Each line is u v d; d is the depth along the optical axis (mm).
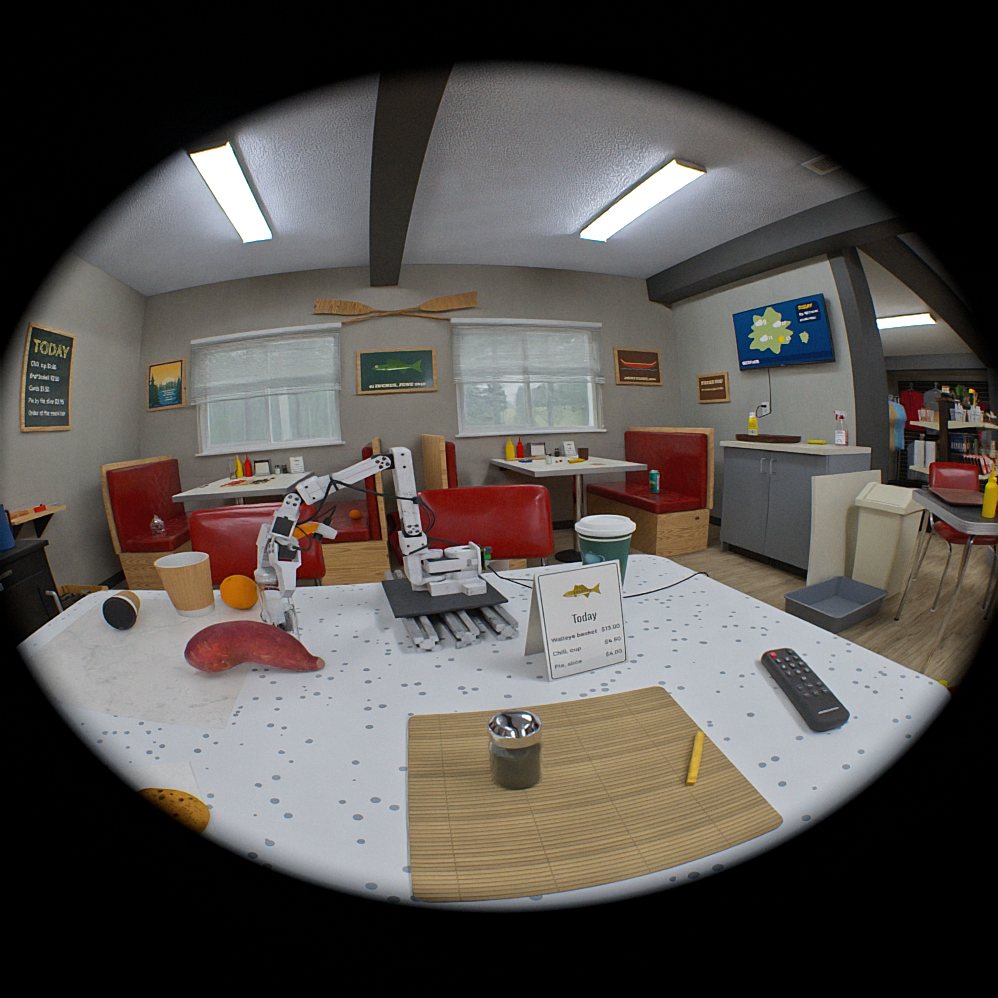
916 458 2823
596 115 1184
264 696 405
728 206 1990
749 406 3176
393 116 990
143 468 2468
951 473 1639
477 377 3538
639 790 256
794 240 1987
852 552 2054
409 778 287
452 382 3552
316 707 396
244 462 3259
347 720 377
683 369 3936
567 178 1871
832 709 288
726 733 316
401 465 616
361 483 3516
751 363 2971
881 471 2143
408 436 3544
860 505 1851
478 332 3459
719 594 667
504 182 1932
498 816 239
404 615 592
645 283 3790
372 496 2457
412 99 884
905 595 1435
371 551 2503
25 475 1462
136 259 1969
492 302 3508
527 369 3604
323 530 644
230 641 424
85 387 2080
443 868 176
